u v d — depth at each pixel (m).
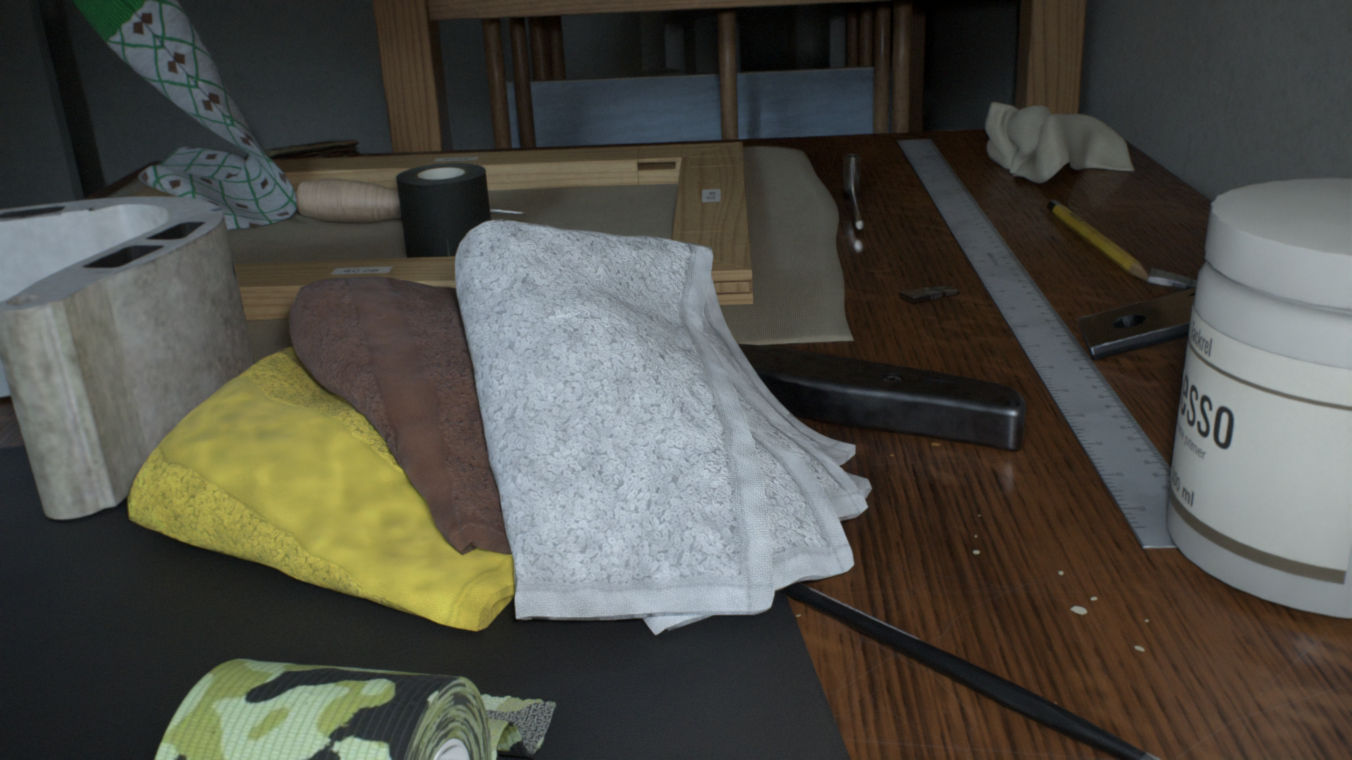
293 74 2.522
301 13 2.477
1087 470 0.460
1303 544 0.359
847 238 0.743
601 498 0.380
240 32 2.494
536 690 0.346
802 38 2.032
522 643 0.367
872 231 0.754
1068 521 0.426
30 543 0.437
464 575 0.378
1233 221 0.360
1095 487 0.447
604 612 0.364
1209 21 0.856
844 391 0.496
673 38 2.325
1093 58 1.126
